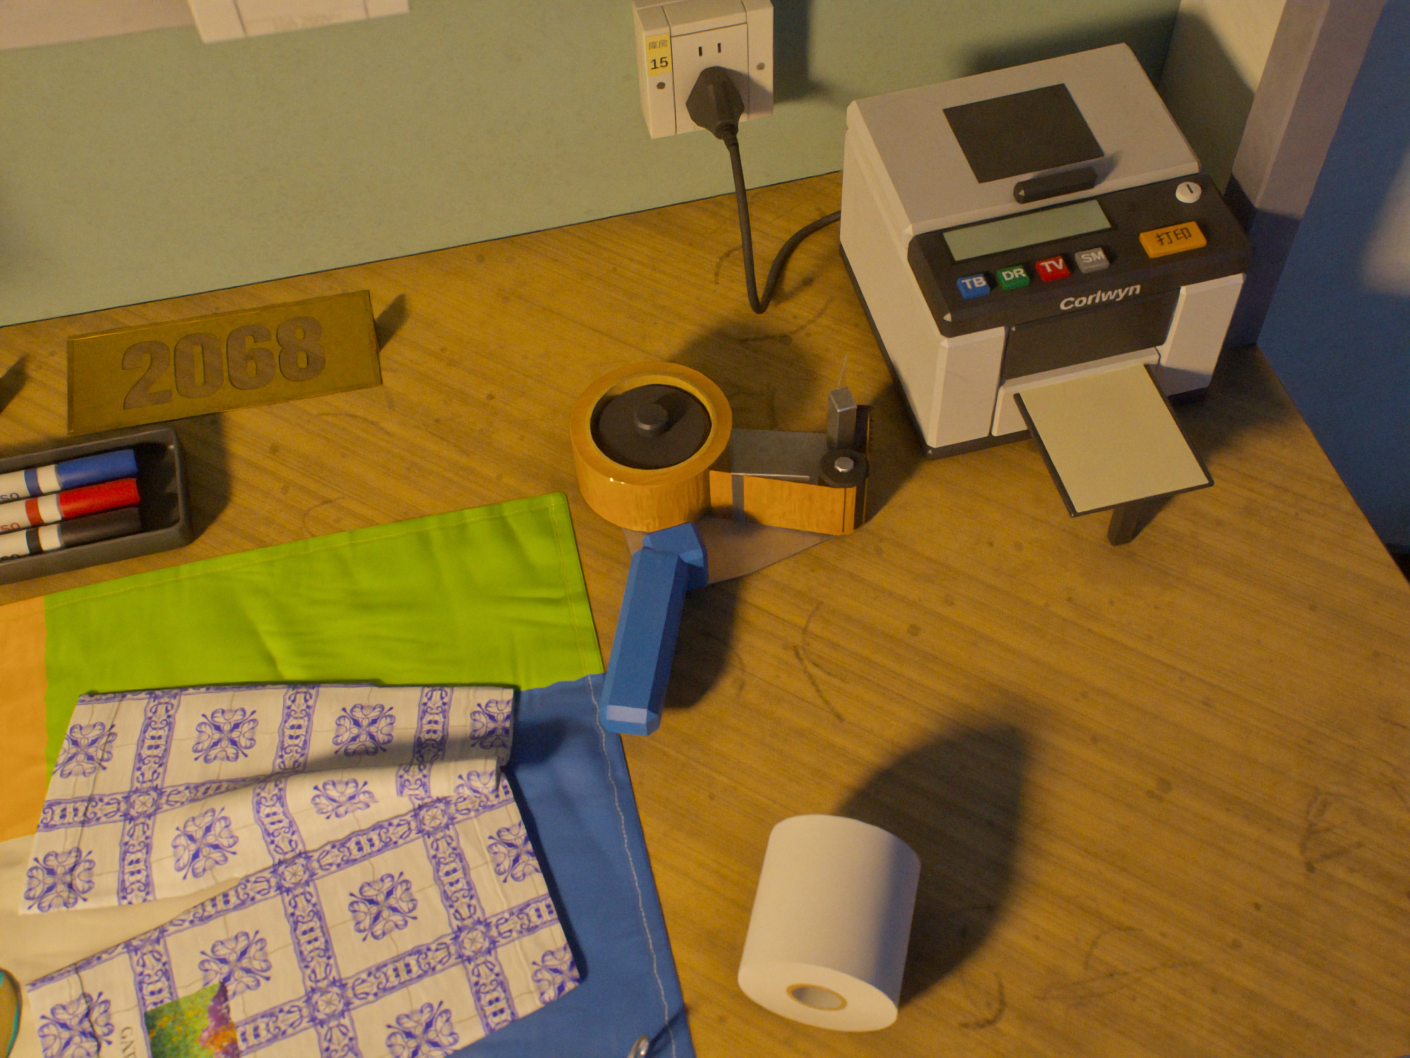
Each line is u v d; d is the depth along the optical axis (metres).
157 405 1.116
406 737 0.958
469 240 1.205
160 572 1.036
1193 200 1.005
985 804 0.929
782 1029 0.858
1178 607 1.003
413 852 0.915
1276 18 1.085
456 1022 0.860
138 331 1.156
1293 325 1.289
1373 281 1.272
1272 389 1.101
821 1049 0.851
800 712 0.966
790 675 0.981
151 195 1.110
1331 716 0.958
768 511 1.030
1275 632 0.991
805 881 0.822
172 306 1.170
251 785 0.925
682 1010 0.864
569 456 1.084
